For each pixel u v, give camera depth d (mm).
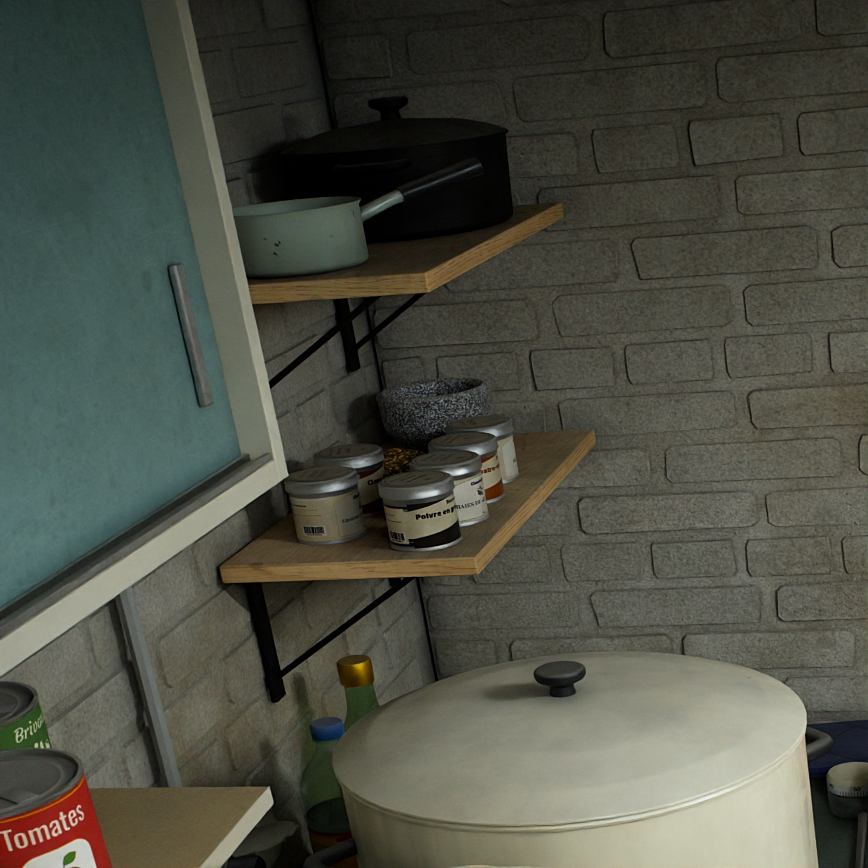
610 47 2172
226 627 1928
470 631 2524
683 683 1573
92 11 1043
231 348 1182
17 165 960
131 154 1081
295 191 2035
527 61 2197
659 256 2263
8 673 1523
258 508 2017
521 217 2110
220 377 1184
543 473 2148
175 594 1821
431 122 2002
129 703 1718
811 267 2234
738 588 2422
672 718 1501
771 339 2280
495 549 1912
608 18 2159
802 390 2298
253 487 1174
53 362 987
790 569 2399
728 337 2290
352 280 1750
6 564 934
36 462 966
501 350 2352
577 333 2322
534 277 2302
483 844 1417
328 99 2274
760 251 2238
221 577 1927
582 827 1397
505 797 1419
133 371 1072
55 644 1596
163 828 1283
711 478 2368
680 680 1580
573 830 1400
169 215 1125
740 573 2417
